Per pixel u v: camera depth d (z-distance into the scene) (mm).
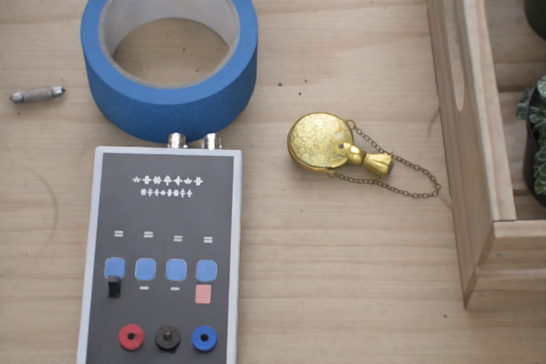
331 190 825
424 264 806
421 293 798
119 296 754
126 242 762
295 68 862
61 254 803
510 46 862
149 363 732
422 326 789
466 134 759
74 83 853
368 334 786
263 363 777
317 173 830
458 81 793
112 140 836
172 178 780
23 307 788
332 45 870
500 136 719
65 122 841
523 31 867
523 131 836
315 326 787
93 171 827
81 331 739
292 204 821
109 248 761
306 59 865
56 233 809
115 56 862
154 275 755
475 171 738
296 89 855
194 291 751
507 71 854
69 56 862
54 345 778
